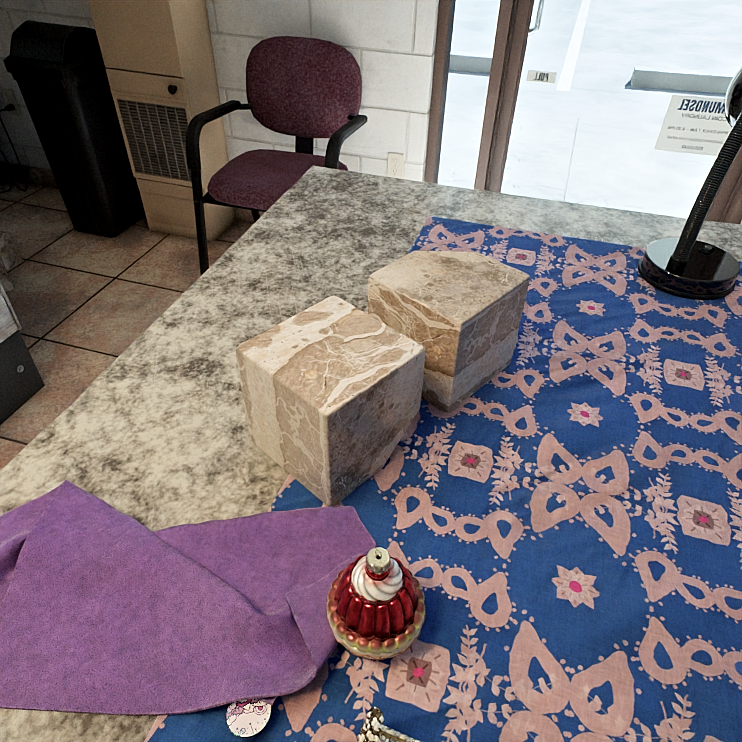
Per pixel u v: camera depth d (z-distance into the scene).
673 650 0.472
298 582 0.505
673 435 0.648
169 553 0.507
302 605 0.478
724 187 2.314
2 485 0.585
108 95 2.553
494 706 0.439
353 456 0.547
